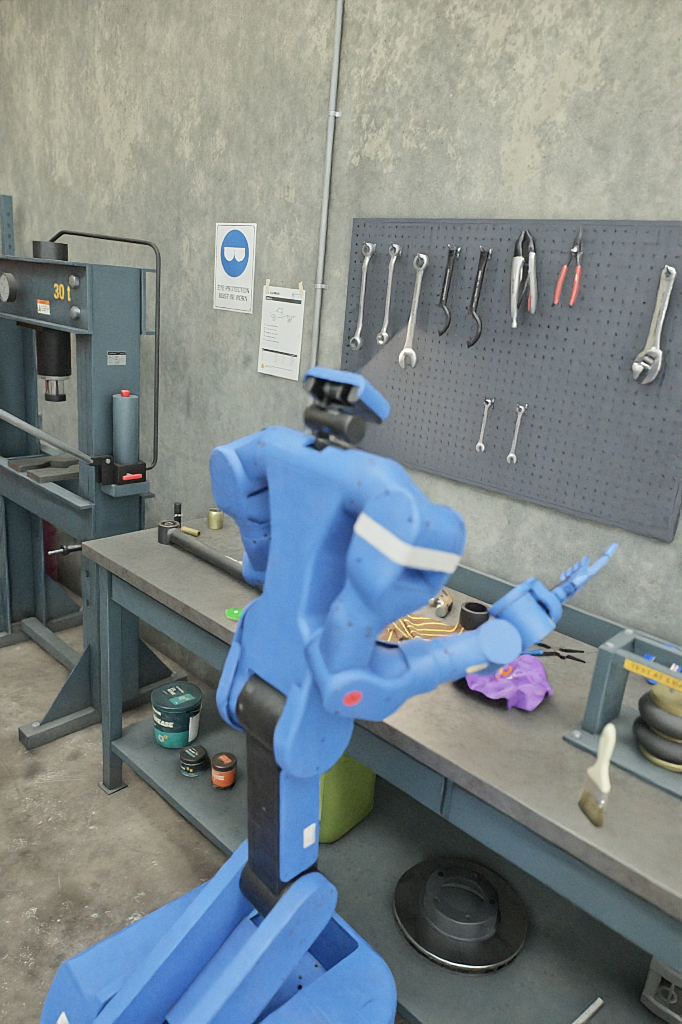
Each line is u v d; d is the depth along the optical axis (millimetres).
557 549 1905
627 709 1547
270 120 2359
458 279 1953
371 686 1113
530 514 1943
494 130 1833
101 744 2719
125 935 1522
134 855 2220
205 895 1439
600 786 1188
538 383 1843
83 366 2442
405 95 1994
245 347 2631
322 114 2206
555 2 1677
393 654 1194
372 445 2262
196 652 1963
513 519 1982
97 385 2434
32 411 3150
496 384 1926
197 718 2433
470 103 1865
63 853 2203
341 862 2003
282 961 1373
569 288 1746
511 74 1778
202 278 2735
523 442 1900
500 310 1882
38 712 2876
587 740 1422
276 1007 1568
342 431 1153
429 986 1668
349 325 2245
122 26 2817
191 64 2578
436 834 2140
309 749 1226
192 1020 1282
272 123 2355
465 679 1632
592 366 1739
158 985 1386
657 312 1582
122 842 2266
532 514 1939
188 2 2535
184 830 2338
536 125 1756
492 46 1800
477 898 1925
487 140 1850
